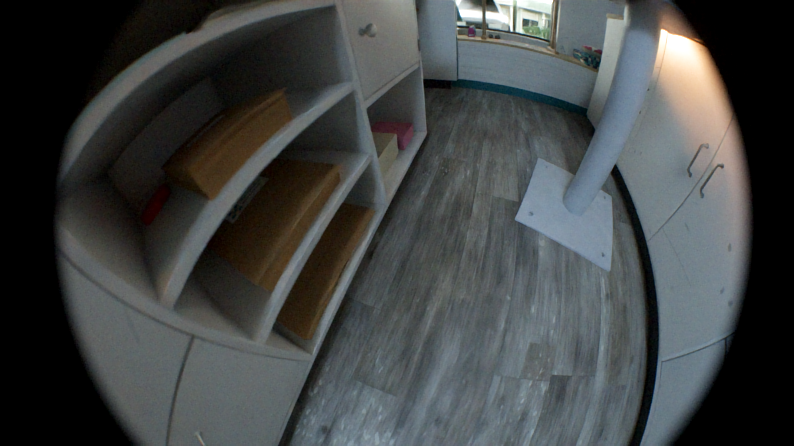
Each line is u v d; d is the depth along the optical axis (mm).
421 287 617
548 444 256
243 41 214
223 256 317
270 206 378
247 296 317
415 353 503
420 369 475
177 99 327
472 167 901
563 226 651
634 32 132
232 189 204
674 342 167
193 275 345
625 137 356
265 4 145
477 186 830
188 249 154
